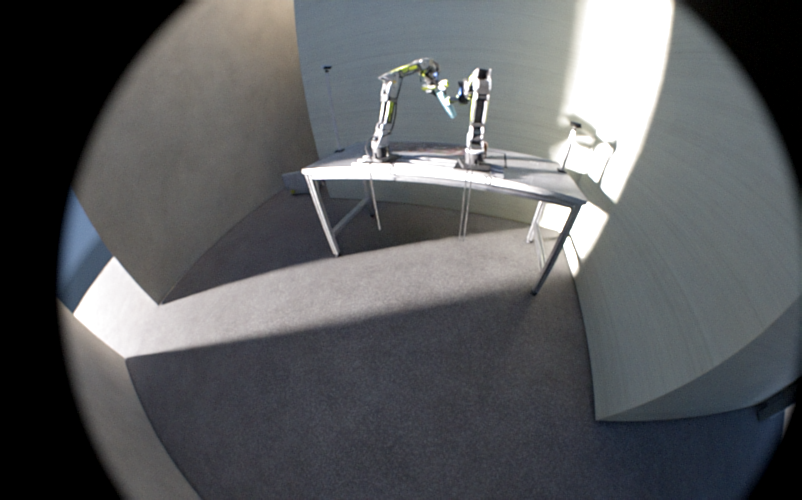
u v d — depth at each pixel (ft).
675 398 1.699
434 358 3.811
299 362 3.603
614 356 2.945
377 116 5.402
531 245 6.163
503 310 4.549
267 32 3.900
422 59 2.534
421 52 3.765
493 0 2.304
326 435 2.798
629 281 2.921
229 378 3.152
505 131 5.008
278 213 7.610
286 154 8.813
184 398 2.572
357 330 4.149
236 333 3.869
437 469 2.578
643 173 2.520
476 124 2.734
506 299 4.754
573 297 4.821
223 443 2.281
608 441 2.601
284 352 3.708
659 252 2.223
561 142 4.730
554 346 3.953
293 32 5.028
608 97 3.219
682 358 1.524
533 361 3.756
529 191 3.105
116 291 4.298
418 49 3.705
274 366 3.486
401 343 3.996
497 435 2.910
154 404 2.151
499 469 2.551
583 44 2.525
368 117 5.458
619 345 2.885
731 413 1.927
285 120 7.806
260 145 7.090
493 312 4.511
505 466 2.575
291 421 2.859
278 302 4.537
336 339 3.990
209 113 3.999
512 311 4.533
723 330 1.001
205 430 2.314
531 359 3.784
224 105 4.429
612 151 3.475
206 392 2.826
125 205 2.138
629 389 2.337
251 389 3.102
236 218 7.182
